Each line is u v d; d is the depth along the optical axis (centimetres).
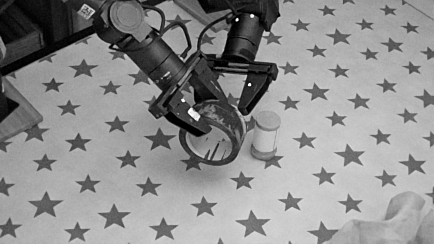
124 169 130.1
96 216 122.3
